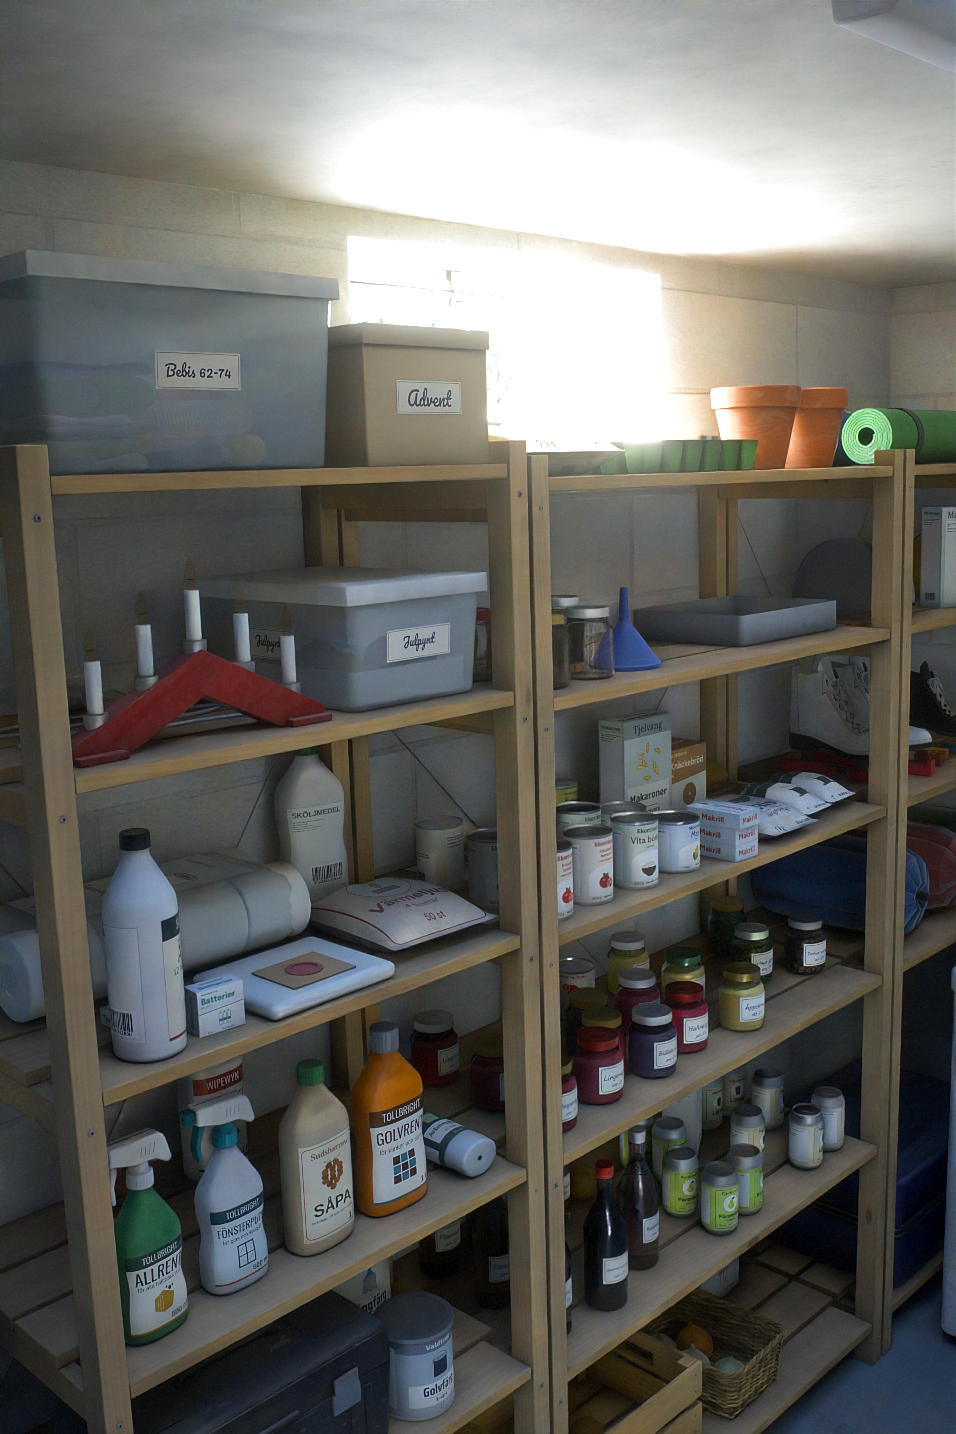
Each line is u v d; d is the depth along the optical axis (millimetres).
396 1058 1841
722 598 2719
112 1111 1977
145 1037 1510
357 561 2139
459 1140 1949
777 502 3050
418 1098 1863
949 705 3368
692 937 2944
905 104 1592
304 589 1718
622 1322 2205
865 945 2708
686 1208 2499
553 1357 2053
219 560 2015
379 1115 1818
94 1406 1502
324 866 2064
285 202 2034
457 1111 2174
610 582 2662
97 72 1373
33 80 1390
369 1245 1780
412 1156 1864
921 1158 2992
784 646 2368
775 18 1271
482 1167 1951
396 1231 1812
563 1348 2069
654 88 1500
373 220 2156
